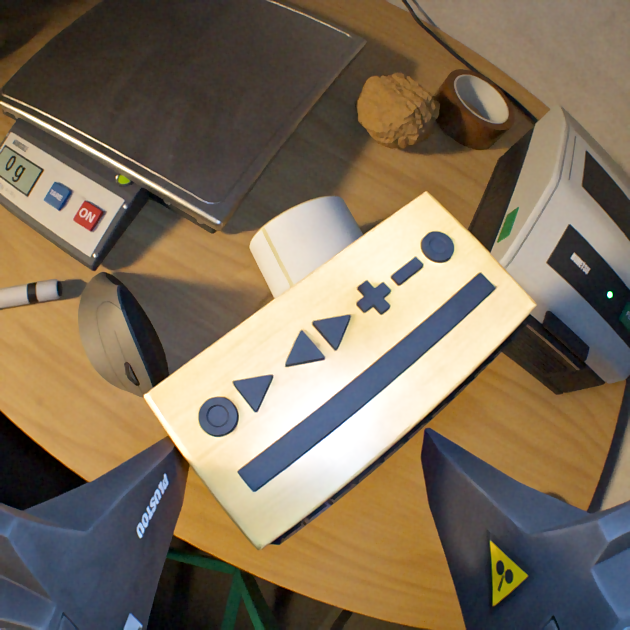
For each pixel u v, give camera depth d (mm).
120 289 306
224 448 102
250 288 404
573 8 375
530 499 77
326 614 1134
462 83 508
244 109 385
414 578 367
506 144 538
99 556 68
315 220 336
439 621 357
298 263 335
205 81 385
